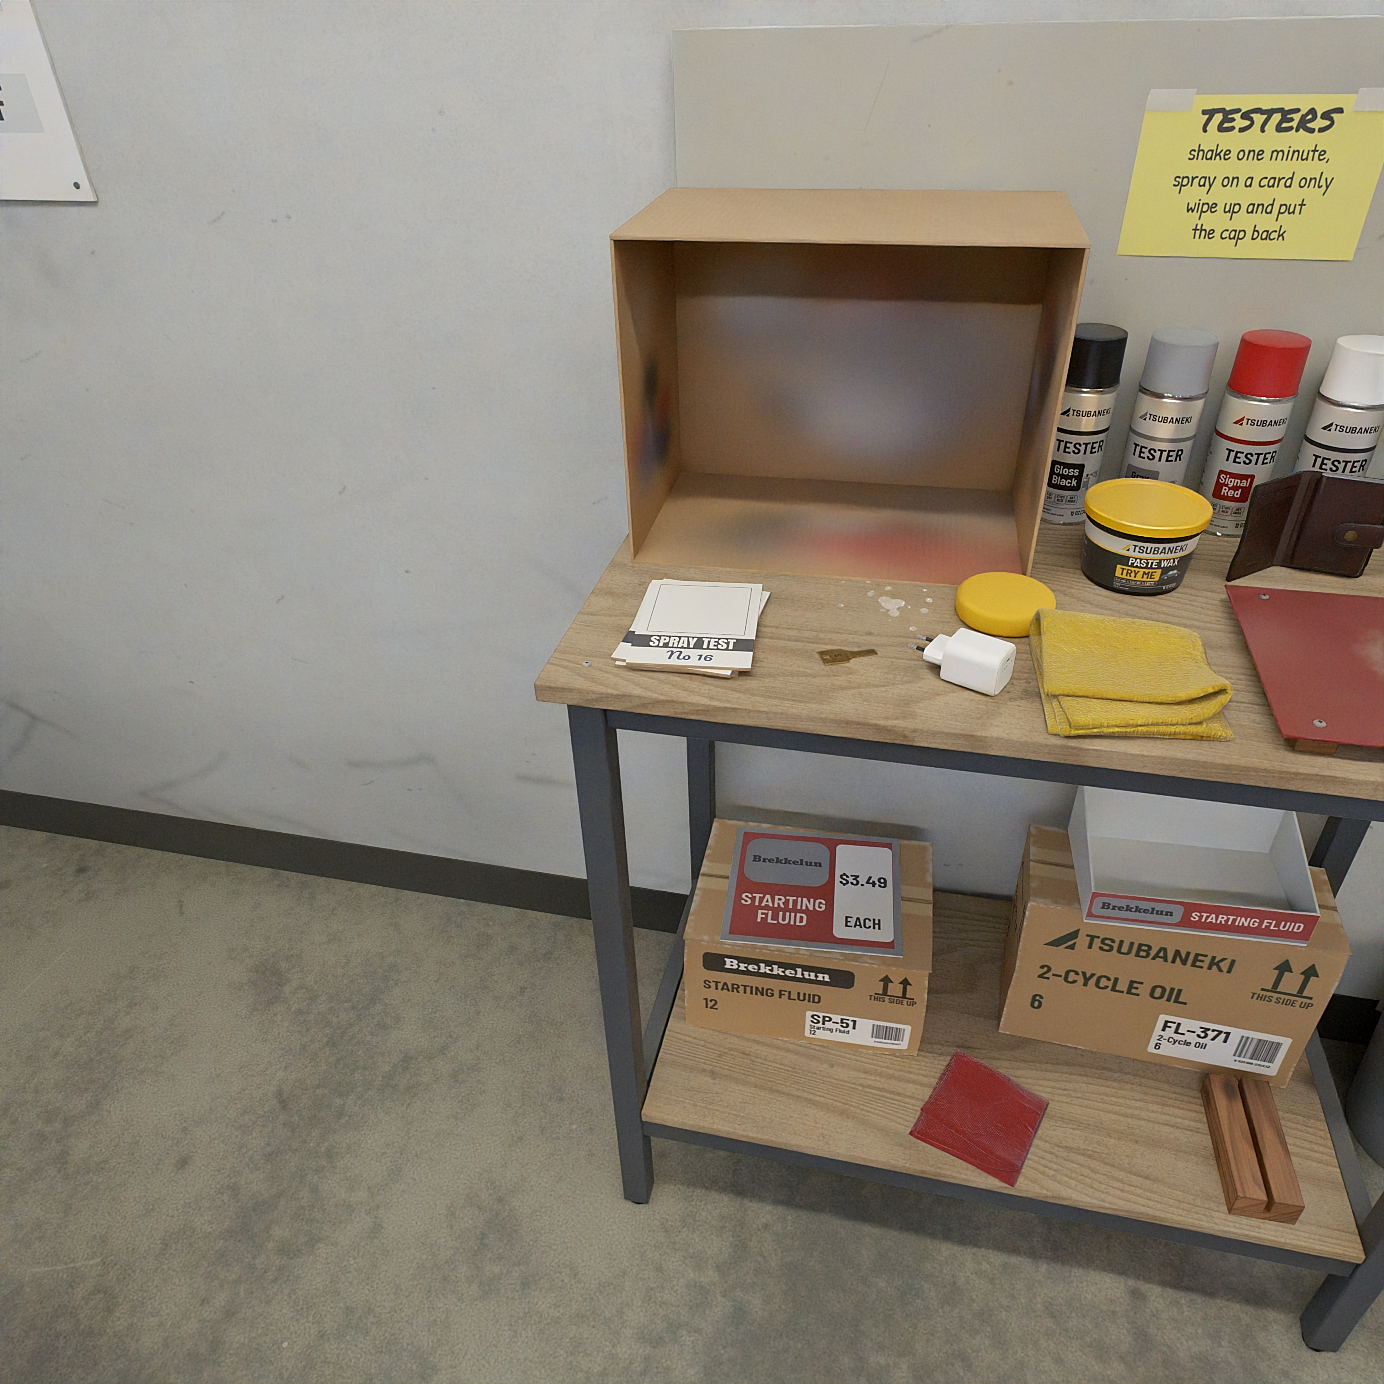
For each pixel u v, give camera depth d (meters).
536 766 1.665
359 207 1.215
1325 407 1.011
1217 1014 1.249
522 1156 1.478
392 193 1.197
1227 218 1.001
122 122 1.222
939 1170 1.211
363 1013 1.690
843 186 1.062
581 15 1.051
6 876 1.973
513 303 1.239
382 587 1.529
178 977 1.761
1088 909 1.182
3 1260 1.375
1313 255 1.002
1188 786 0.837
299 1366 1.260
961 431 1.166
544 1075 1.587
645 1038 1.389
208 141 1.211
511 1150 1.486
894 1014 1.295
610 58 1.067
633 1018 1.186
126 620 1.689
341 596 1.557
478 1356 1.265
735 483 1.231
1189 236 1.016
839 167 1.053
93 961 1.795
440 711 1.645
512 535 1.426
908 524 1.129
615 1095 1.270
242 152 1.209
